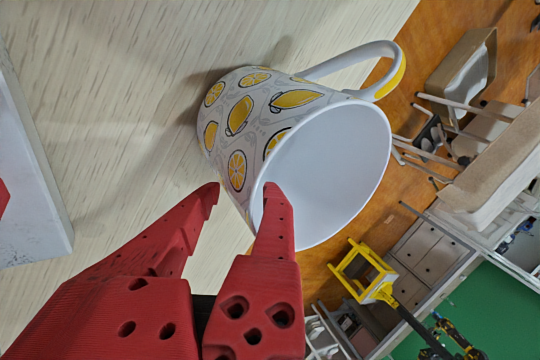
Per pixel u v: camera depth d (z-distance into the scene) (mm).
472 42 1502
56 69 107
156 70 125
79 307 57
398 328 2201
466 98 1692
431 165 2403
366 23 173
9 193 107
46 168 118
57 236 128
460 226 2733
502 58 1971
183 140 152
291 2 140
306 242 134
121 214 158
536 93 2517
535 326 2068
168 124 143
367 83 1372
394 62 103
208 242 212
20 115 98
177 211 98
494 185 1137
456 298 2467
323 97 91
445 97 1581
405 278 2928
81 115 120
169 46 123
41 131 116
